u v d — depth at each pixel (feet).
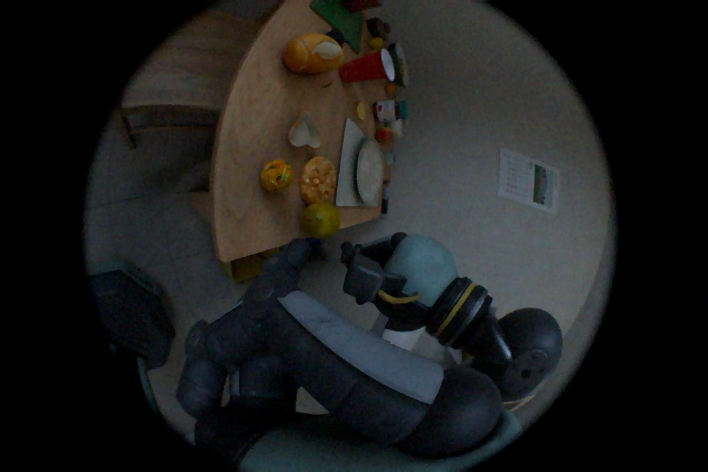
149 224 0.999
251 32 0.466
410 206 2.326
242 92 0.352
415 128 2.026
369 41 0.825
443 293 0.312
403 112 1.189
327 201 0.950
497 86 1.034
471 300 0.256
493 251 1.740
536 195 1.190
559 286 0.912
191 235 1.731
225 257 0.494
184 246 1.623
